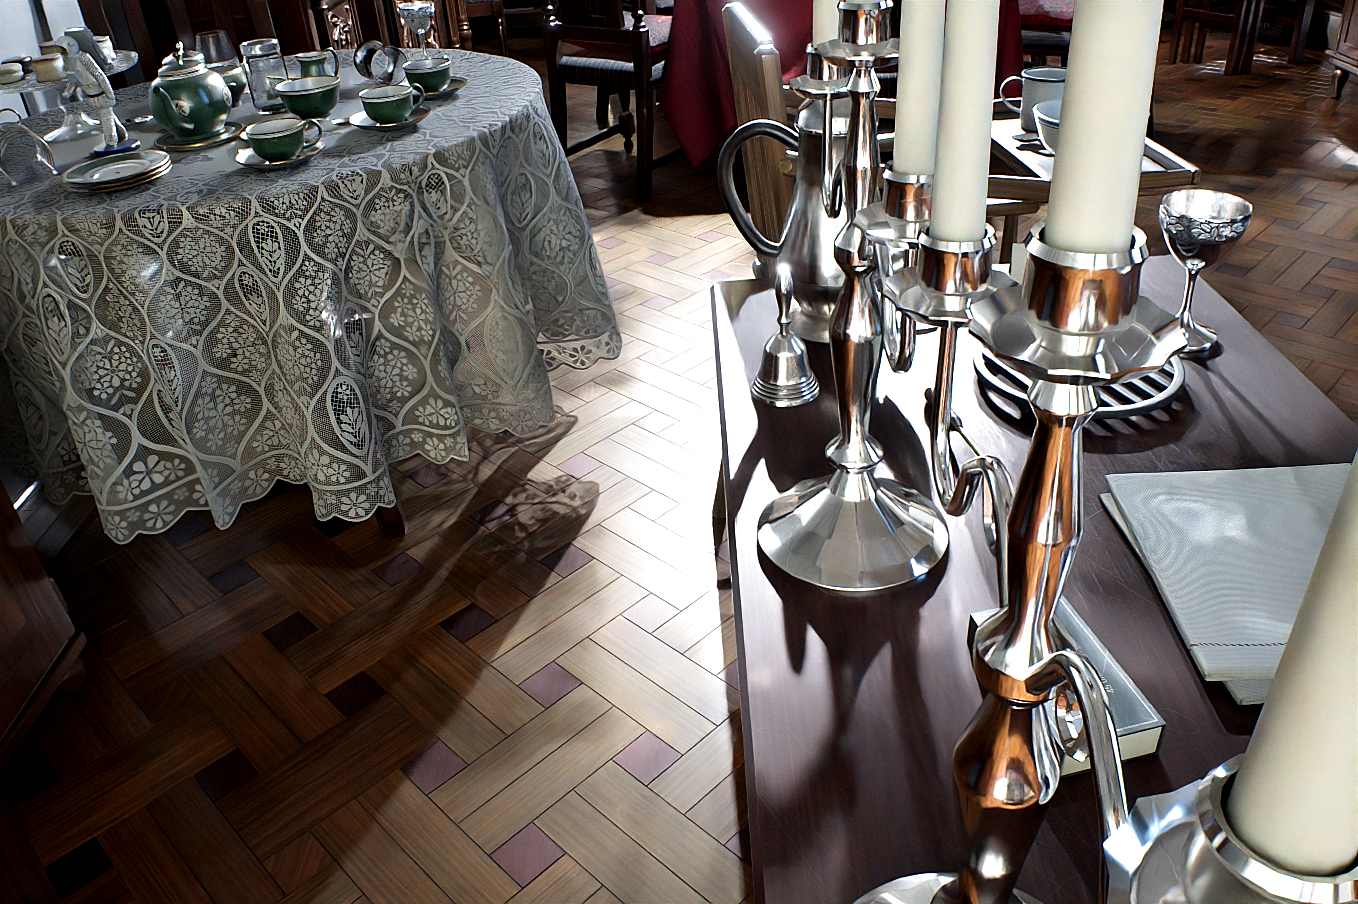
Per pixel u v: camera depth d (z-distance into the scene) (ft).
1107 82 0.746
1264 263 9.532
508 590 6.241
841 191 2.275
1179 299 3.384
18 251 5.142
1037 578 0.996
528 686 5.553
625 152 13.690
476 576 6.373
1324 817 0.507
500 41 17.608
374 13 11.119
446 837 4.759
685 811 4.805
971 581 2.272
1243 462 2.582
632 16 10.972
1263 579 2.177
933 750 1.885
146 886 4.609
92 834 4.870
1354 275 9.207
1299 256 9.624
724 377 3.125
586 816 4.815
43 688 5.287
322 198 5.417
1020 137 4.895
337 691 5.604
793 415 2.914
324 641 5.953
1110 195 0.788
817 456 2.730
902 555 2.278
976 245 1.264
